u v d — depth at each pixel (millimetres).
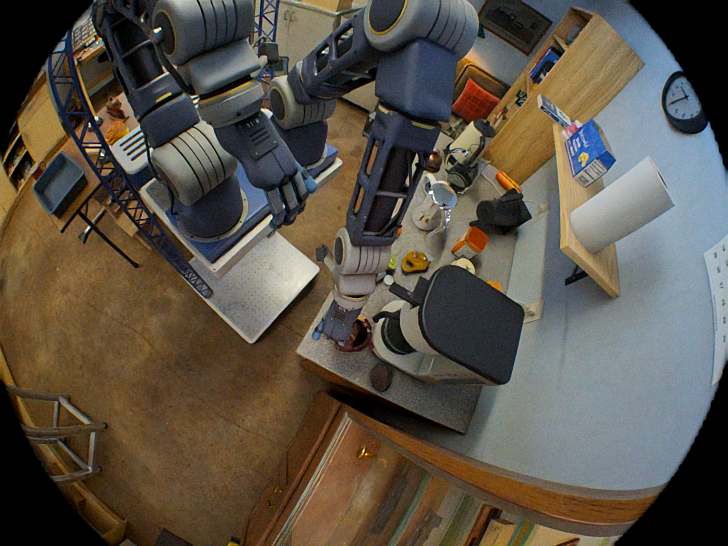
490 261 1014
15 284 988
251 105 207
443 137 1250
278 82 443
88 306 1245
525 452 492
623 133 615
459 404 763
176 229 526
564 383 514
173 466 1082
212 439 1223
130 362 1233
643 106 507
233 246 548
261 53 237
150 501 920
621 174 594
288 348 1545
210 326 1465
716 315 172
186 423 1213
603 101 740
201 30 135
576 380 484
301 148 578
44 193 736
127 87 250
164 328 1376
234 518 1053
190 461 1129
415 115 236
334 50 308
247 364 1446
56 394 846
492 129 1026
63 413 902
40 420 746
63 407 920
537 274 850
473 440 685
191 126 359
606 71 630
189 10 116
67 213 767
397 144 265
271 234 1580
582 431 388
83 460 829
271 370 1470
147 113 292
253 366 1451
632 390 328
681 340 258
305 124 540
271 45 233
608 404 367
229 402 1334
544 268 826
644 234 450
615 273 491
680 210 338
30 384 816
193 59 155
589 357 483
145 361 1268
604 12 760
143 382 1218
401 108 236
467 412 759
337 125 2371
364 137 2394
